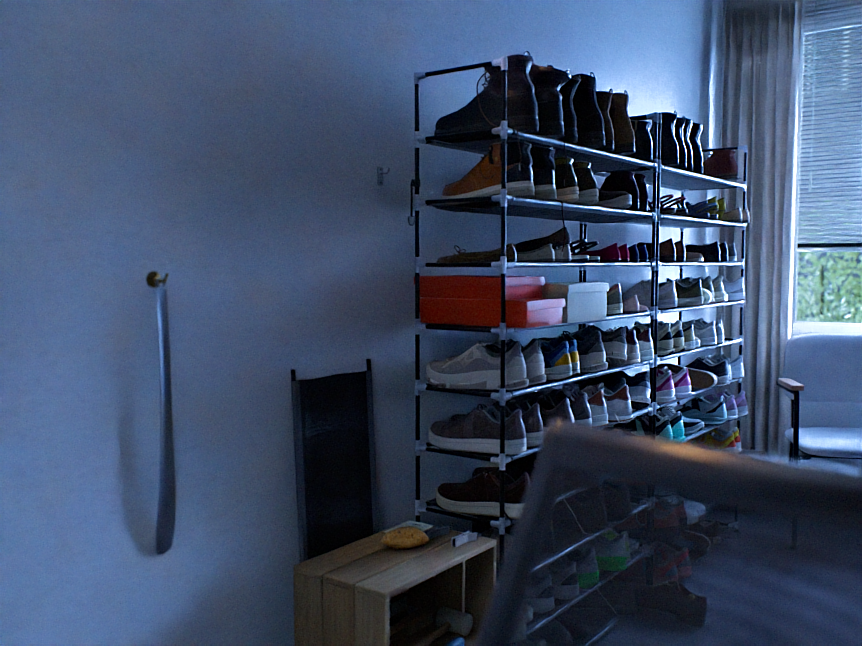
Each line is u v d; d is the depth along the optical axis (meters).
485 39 2.583
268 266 1.921
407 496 2.370
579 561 0.868
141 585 1.689
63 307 1.533
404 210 2.305
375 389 2.240
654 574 0.814
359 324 2.178
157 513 1.684
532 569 0.896
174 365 1.729
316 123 2.023
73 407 1.556
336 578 1.836
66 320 1.538
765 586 0.734
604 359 2.515
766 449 4.135
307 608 1.893
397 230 2.284
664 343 2.949
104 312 1.598
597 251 2.600
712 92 4.210
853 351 3.726
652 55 3.598
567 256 2.345
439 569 1.900
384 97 2.218
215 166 1.790
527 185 2.126
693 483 0.787
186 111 1.726
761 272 4.035
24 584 1.497
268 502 1.952
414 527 2.032
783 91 3.929
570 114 2.318
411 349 2.356
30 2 1.460
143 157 1.651
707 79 4.145
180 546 1.761
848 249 3.955
